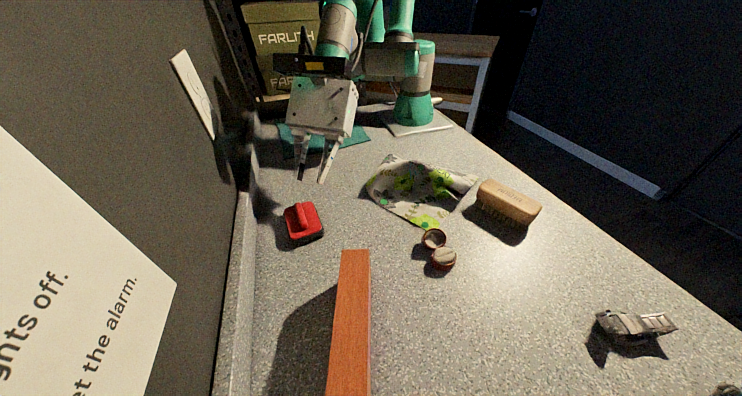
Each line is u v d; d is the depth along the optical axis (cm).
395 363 28.5
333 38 42.4
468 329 31.2
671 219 164.5
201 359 23.2
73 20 18.1
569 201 179.8
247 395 25.9
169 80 30.3
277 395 26.6
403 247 41.0
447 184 46.7
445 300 34.0
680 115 158.4
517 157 225.4
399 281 36.3
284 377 27.8
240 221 39.4
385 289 35.4
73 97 16.5
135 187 20.2
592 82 200.2
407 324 31.8
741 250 145.0
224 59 60.7
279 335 31.1
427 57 62.7
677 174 165.2
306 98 43.1
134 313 16.4
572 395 26.0
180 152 28.7
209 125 38.3
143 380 15.9
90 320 13.5
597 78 196.3
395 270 37.7
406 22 48.6
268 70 84.3
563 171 207.6
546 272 36.9
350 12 43.7
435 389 26.7
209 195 33.6
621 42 177.4
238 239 36.6
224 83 55.2
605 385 26.6
